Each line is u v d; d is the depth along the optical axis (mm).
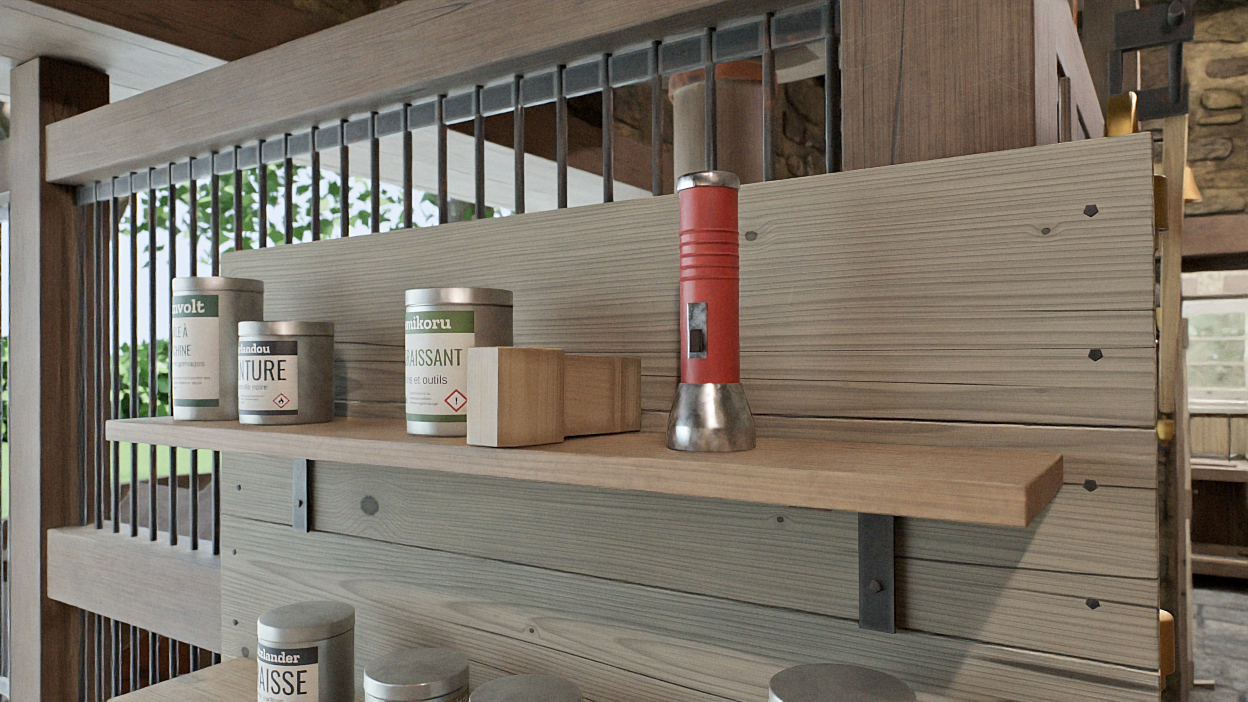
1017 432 559
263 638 801
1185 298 6581
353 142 1097
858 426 618
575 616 759
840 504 459
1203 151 3333
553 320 774
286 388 812
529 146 2226
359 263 923
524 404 594
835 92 741
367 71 1014
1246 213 3266
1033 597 553
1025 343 556
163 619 1264
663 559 709
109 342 1569
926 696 590
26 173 1502
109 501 1565
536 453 577
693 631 692
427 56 957
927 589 590
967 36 618
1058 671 544
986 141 611
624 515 731
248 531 1035
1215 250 3304
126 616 1324
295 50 1091
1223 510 6367
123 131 1334
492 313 692
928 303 590
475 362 597
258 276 1025
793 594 645
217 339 880
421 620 868
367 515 915
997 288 565
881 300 608
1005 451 550
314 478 966
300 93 1085
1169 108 2252
